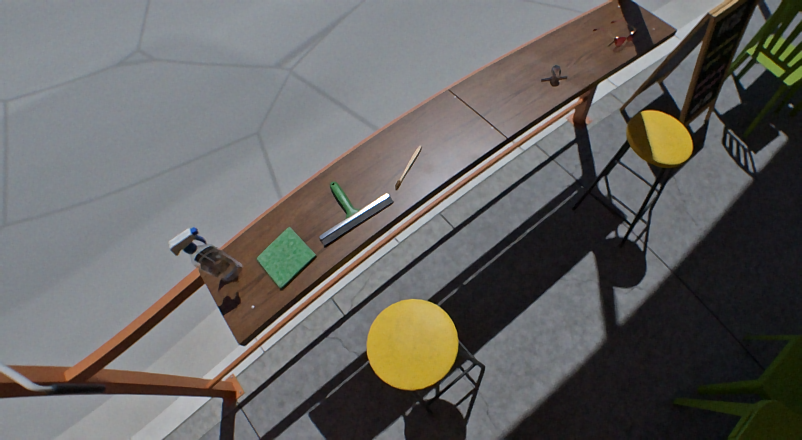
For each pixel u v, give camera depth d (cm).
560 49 132.3
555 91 124.8
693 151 231.3
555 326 195.0
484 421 180.5
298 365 188.9
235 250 106.4
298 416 180.6
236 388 184.0
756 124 224.9
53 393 77.1
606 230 212.2
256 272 104.1
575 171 224.8
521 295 200.4
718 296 199.4
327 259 105.1
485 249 208.7
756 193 221.6
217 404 181.6
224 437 176.2
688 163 228.0
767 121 242.1
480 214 215.5
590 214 215.4
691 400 166.8
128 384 116.5
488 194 219.6
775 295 199.2
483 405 182.9
